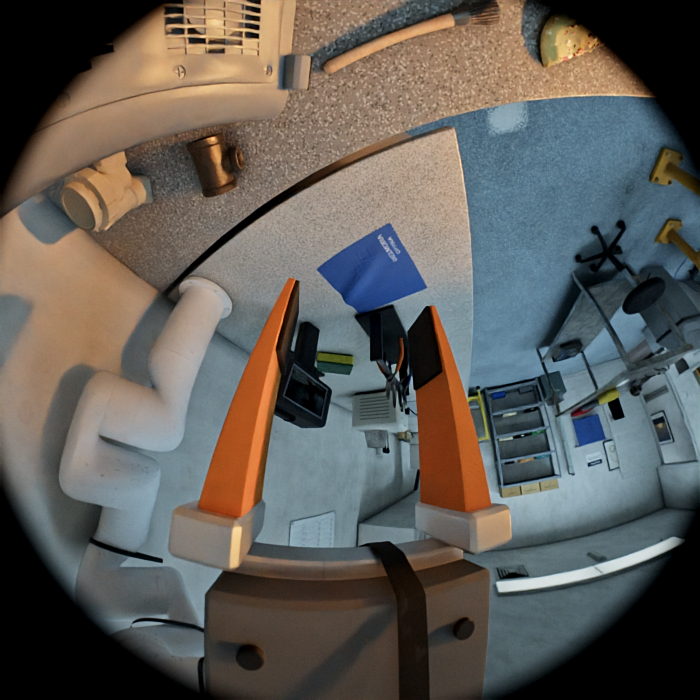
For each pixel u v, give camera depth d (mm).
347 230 280
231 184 193
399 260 320
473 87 119
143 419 214
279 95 101
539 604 820
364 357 596
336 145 185
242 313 443
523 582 1193
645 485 1372
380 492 1282
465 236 273
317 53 105
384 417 745
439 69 111
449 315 427
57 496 118
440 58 102
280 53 74
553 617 609
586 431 2321
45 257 153
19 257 110
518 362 2558
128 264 301
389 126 166
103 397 174
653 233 717
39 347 147
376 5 67
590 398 1184
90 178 99
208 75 60
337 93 139
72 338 203
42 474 110
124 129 51
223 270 338
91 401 159
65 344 190
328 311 433
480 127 640
